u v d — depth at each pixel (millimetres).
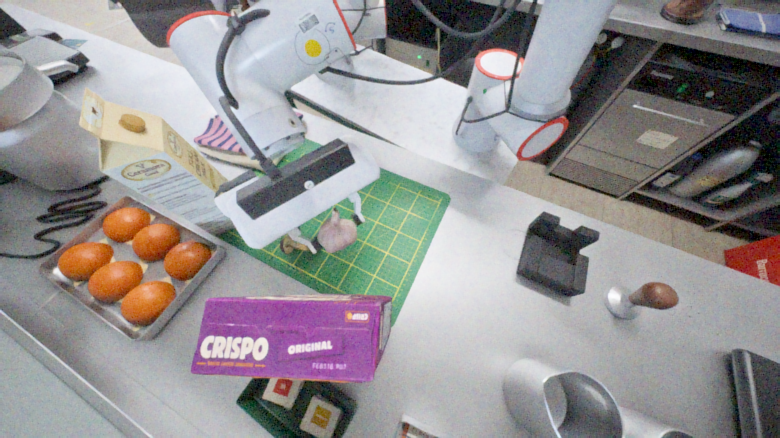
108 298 414
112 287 411
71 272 425
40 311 411
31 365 325
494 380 375
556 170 1629
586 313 420
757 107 973
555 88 420
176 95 689
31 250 473
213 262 447
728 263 1388
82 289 436
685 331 407
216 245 473
